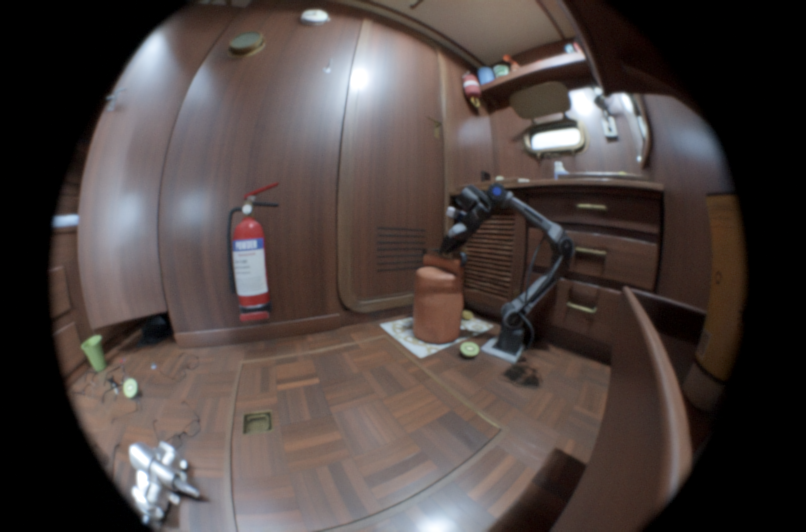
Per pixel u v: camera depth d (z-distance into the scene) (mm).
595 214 404
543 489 136
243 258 444
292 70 415
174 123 234
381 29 496
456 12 369
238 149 434
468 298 950
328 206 667
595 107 405
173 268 384
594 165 565
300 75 443
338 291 755
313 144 577
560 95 479
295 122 514
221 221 469
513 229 709
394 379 489
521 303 536
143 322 428
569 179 440
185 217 383
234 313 546
